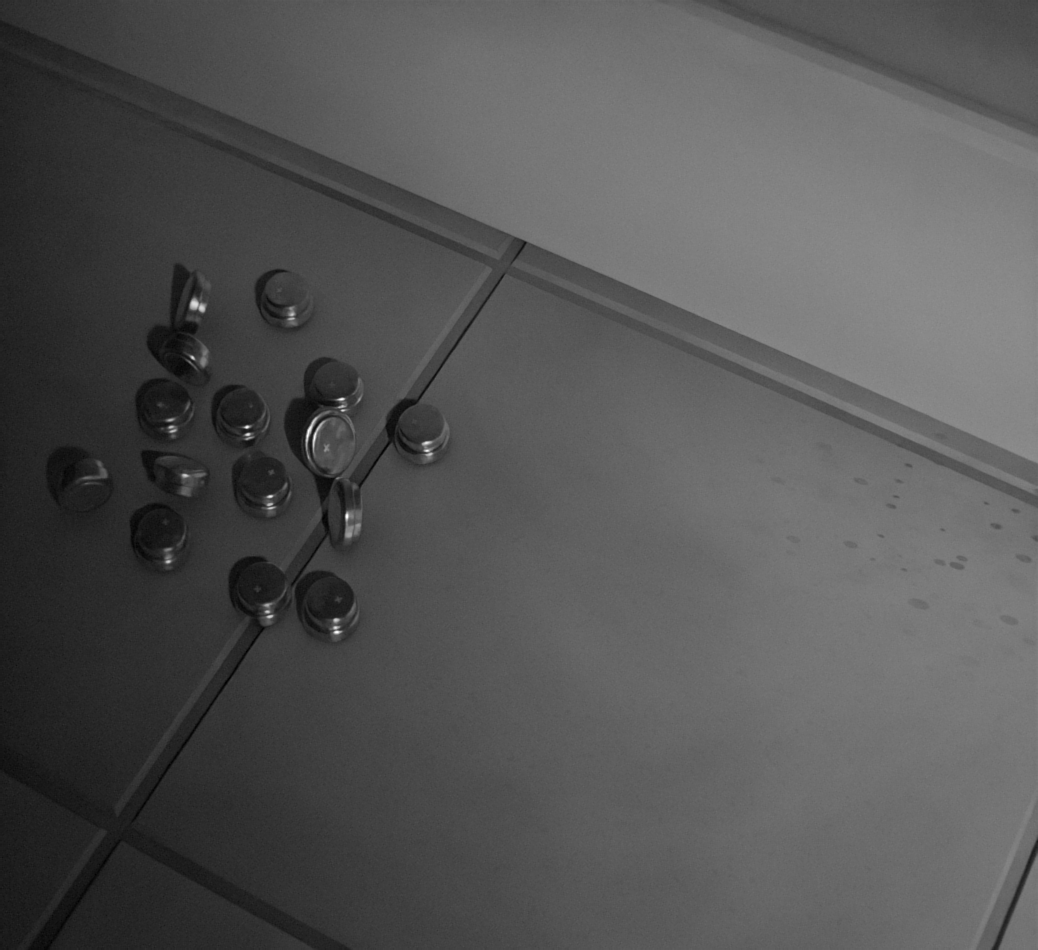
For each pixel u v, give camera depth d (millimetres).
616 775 664
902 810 658
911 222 718
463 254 790
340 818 653
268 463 721
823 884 643
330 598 691
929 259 721
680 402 750
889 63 706
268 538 713
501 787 660
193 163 812
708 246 758
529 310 773
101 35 838
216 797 656
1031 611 701
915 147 706
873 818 656
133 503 720
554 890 640
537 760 666
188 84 830
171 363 744
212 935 629
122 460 730
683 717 676
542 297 776
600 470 732
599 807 657
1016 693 683
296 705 676
